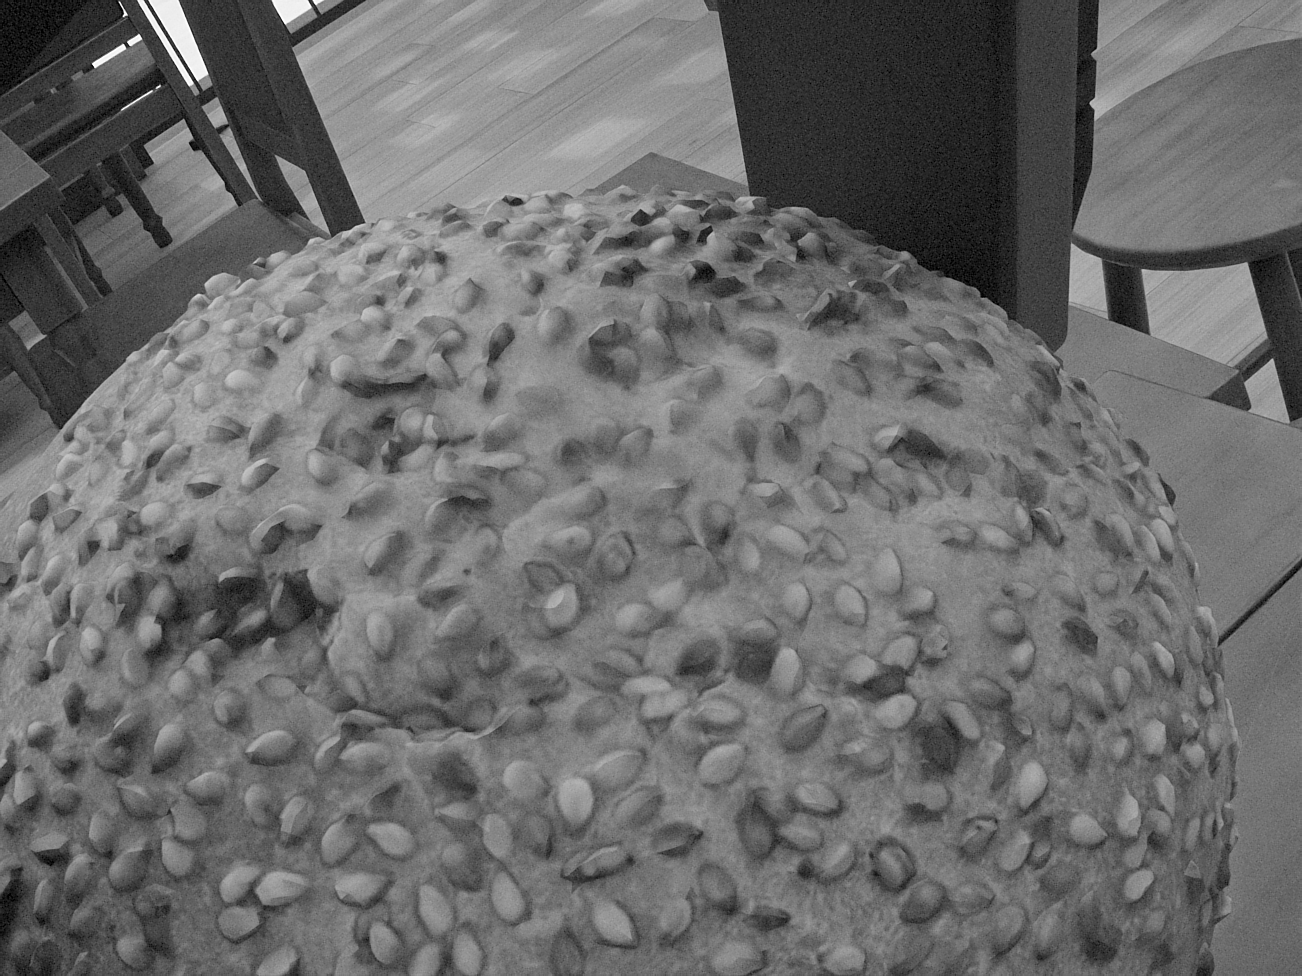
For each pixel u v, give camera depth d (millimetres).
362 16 5232
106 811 80
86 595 85
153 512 87
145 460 89
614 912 74
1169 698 86
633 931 73
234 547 85
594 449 83
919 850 76
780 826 75
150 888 78
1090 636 83
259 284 98
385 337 90
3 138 2072
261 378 90
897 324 91
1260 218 1267
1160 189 1362
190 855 77
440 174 3685
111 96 3608
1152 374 1188
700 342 88
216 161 3903
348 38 5080
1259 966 425
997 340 94
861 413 85
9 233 1770
